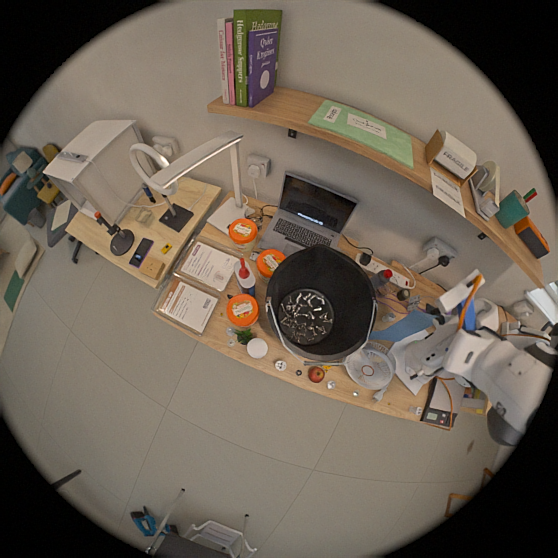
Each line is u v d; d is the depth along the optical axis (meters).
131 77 0.523
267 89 0.419
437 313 0.798
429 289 0.911
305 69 0.404
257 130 0.678
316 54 0.350
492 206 0.310
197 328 0.800
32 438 0.929
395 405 0.722
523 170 0.272
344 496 1.080
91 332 1.429
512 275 0.574
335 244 0.943
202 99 0.602
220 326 0.813
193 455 1.183
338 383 0.757
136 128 0.739
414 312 0.413
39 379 1.191
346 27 0.249
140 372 1.370
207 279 0.868
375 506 1.016
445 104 0.303
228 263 0.896
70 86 0.545
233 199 0.995
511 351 0.157
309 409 1.358
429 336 0.333
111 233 0.798
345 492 1.095
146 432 1.208
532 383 0.100
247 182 0.980
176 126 0.766
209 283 0.863
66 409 1.152
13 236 1.698
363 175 0.671
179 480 1.087
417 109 0.365
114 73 0.498
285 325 0.811
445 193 0.360
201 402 1.338
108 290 1.566
